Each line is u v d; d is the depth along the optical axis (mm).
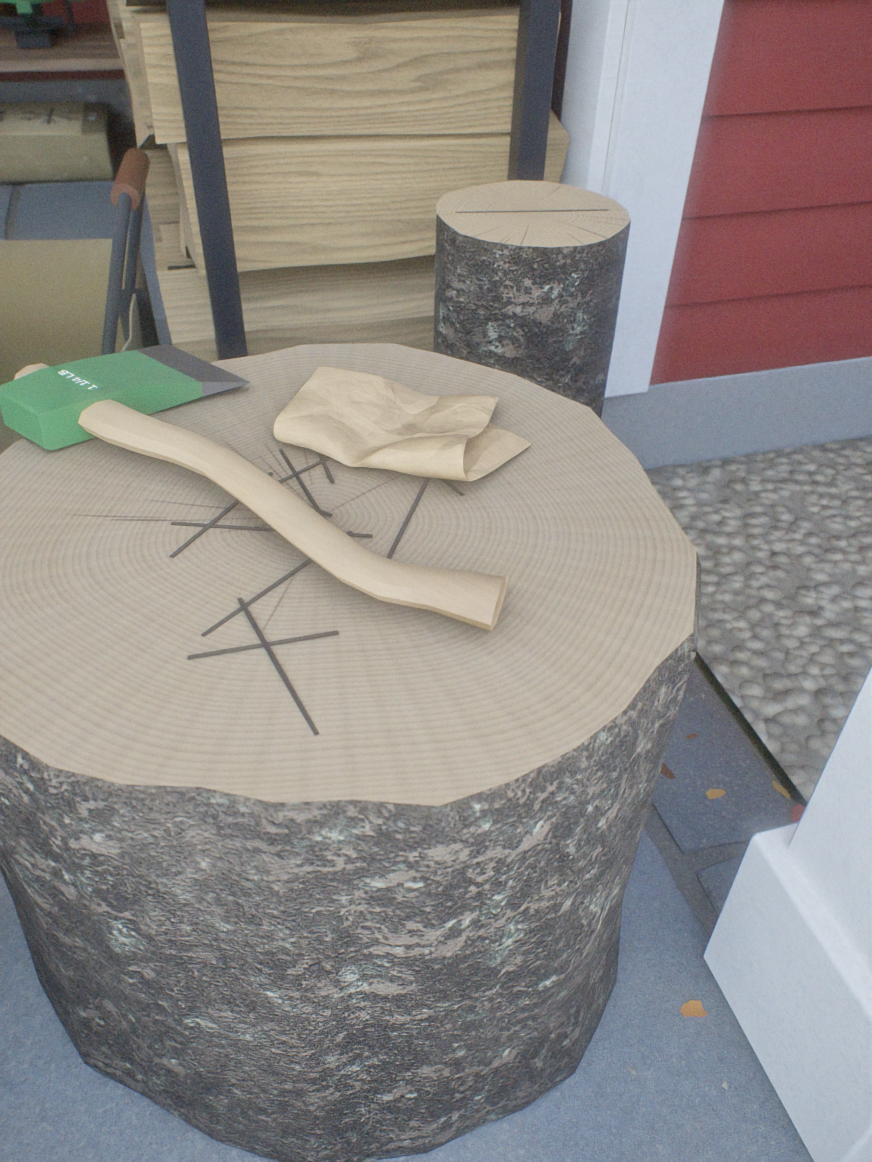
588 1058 645
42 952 594
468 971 467
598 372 857
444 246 790
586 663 435
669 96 919
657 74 902
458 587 443
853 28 956
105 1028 573
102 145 2044
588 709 412
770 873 587
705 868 765
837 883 545
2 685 415
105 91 2345
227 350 964
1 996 671
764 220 1067
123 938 460
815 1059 574
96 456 564
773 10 923
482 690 421
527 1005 521
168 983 471
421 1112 555
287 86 877
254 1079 523
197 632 447
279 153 912
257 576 482
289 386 638
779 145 1012
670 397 1176
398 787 376
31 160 2027
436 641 446
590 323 802
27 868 474
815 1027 567
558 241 751
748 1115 621
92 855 412
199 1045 510
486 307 784
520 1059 560
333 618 458
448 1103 557
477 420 589
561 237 758
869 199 1080
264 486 505
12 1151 596
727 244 1070
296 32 850
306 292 1052
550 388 824
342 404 592
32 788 397
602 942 585
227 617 455
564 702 415
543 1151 601
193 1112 572
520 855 414
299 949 431
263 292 1047
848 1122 551
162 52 831
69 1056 640
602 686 423
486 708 412
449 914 422
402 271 1088
